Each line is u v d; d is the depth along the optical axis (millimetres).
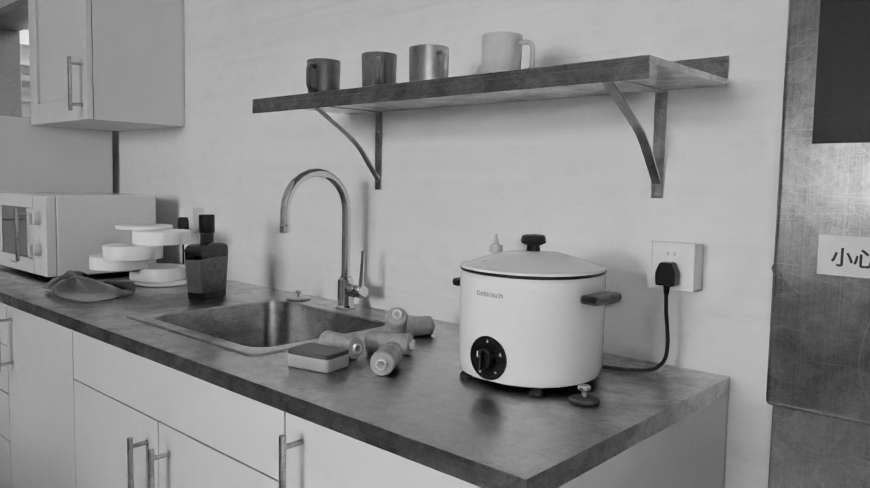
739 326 1249
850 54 878
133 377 1562
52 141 2669
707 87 1268
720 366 1275
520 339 1119
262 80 2179
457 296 1687
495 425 986
